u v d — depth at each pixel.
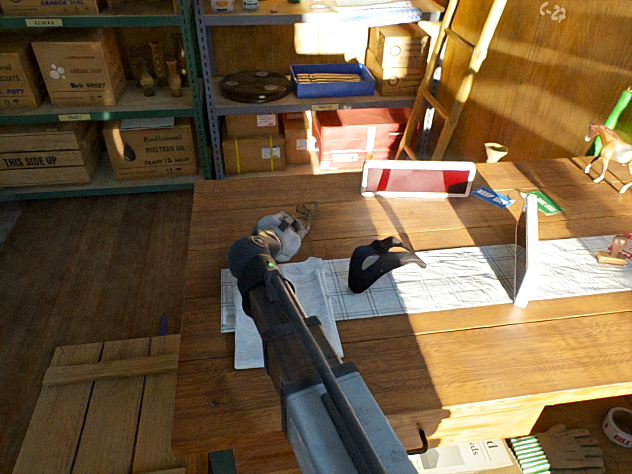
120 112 2.287
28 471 1.087
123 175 2.565
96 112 2.269
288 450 0.777
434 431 0.816
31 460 1.108
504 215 1.161
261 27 2.578
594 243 1.077
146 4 2.202
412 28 2.467
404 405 0.739
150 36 2.519
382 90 2.484
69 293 2.032
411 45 2.367
